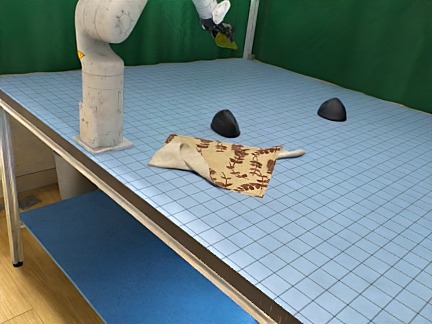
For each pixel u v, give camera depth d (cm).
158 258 148.6
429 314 61.9
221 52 210.2
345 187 96.2
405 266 71.7
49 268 170.5
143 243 155.3
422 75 161.3
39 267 170.4
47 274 167.3
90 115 93.9
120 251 149.7
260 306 62.9
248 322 126.9
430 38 157.0
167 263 146.8
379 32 170.0
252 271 65.6
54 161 226.6
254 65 206.8
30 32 143.7
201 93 151.7
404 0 160.0
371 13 169.8
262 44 213.7
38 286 161.1
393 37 165.5
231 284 66.9
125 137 107.3
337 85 188.3
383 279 67.8
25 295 156.4
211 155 101.7
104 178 91.5
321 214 84.0
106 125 95.7
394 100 171.6
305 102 157.1
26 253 177.1
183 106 135.7
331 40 186.4
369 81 177.5
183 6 181.8
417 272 70.6
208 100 144.9
